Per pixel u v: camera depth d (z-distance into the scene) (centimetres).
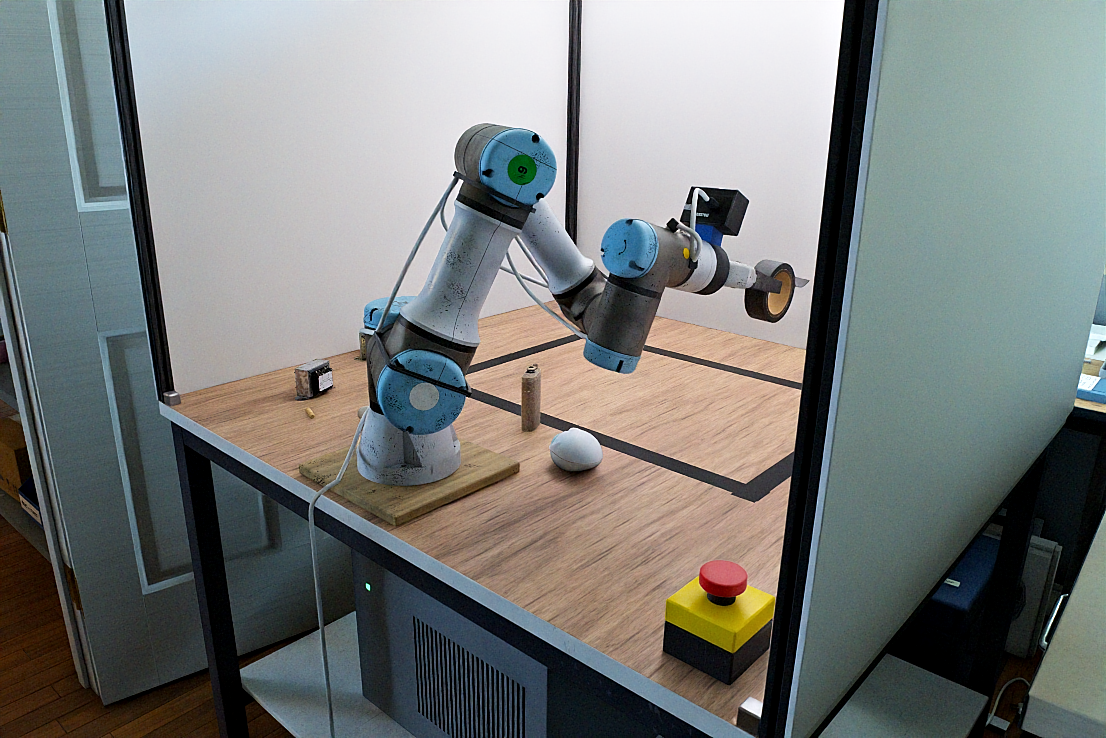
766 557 86.5
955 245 62.2
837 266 49.3
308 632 195.6
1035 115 71.8
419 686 128.3
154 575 168.6
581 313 94.4
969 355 72.6
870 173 47.0
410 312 83.9
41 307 142.8
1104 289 182.0
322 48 133.9
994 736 165.6
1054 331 101.3
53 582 212.5
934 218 57.2
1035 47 67.3
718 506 97.1
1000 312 77.8
